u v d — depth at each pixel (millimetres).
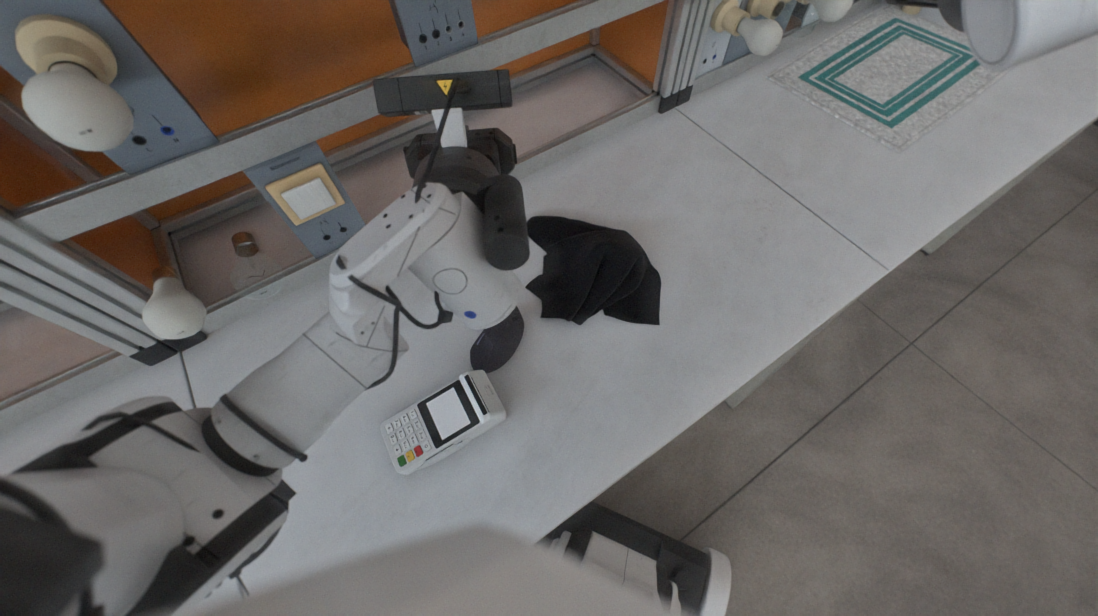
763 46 807
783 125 940
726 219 809
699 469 1293
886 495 1244
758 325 697
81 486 204
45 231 493
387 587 62
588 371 665
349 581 64
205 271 777
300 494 585
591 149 913
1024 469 1273
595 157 901
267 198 614
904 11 1144
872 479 1267
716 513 1232
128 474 249
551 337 695
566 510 568
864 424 1347
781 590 1136
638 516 1234
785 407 1381
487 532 81
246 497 298
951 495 1241
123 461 269
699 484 1272
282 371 318
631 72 982
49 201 486
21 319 735
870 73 1019
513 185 380
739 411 1378
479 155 429
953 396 1385
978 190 831
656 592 557
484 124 963
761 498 1249
